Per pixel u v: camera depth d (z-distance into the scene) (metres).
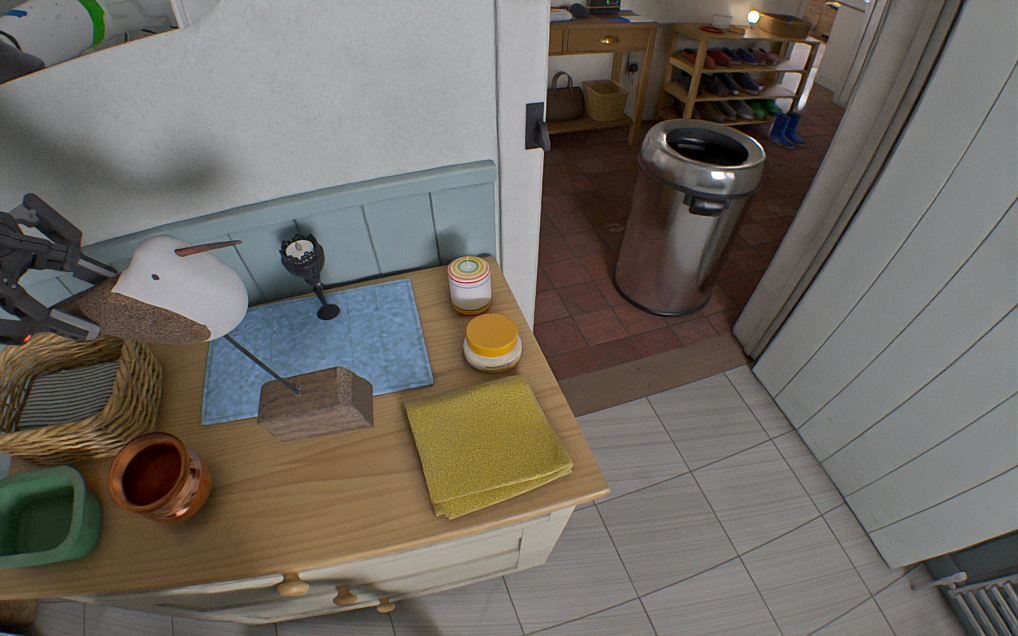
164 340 0.312
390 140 0.584
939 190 0.765
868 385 1.057
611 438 1.394
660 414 1.448
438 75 0.534
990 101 0.603
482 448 0.510
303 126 0.532
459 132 0.604
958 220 0.740
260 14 0.415
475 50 0.521
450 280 0.630
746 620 0.979
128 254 0.553
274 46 0.447
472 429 0.527
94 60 0.383
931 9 0.657
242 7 0.403
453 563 0.756
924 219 0.816
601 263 1.953
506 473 0.486
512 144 0.626
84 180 0.476
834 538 1.111
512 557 0.827
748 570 1.077
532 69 0.546
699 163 1.253
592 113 2.551
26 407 0.471
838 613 0.955
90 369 0.532
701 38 2.257
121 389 0.460
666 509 1.224
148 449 0.437
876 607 0.948
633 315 1.748
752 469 1.294
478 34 0.506
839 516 1.157
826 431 1.232
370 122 0.556
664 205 1.396
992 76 0.581
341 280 0.732
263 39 0.437
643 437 1.392
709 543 1.143
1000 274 0.675
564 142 2.707
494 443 0.514
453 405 0.547
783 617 0.972
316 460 0.515
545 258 1.977
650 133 1.381
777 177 2.474
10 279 0.244
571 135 2.773
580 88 2.457
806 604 0.988
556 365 1.595
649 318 1.736
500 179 0.671
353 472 0.506
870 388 1.052
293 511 0.469
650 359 1.602
